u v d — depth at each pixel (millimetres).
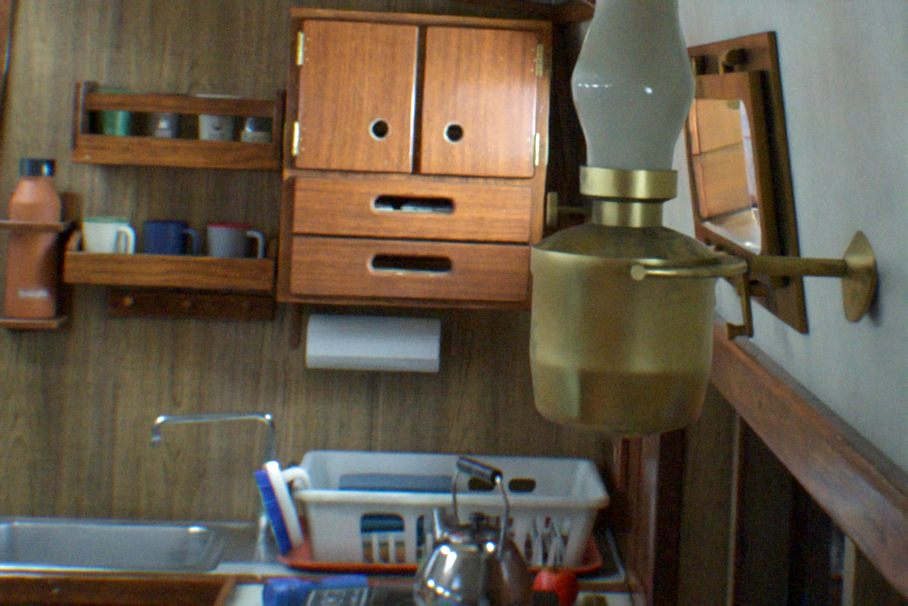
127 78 3024
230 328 3037
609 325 1006
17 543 2952
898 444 1035
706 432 2047
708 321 1039
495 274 2847
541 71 2852
